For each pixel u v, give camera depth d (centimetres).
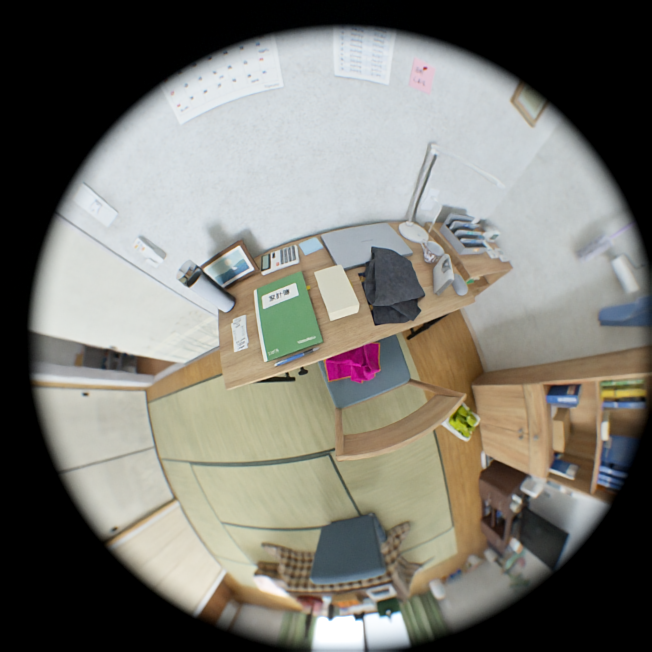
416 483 85.4
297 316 43.0
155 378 104.7
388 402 105.4
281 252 49.7
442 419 31.8
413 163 28.2
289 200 35.8
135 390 80.9
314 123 13.7
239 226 36.5
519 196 27.1
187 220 22.9
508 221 42.8
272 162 21.2
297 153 21.0
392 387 67.3
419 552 53.9
